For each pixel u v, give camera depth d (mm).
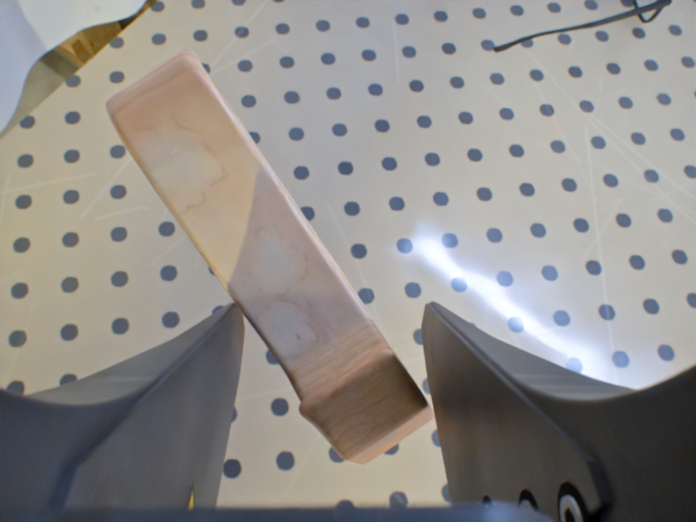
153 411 83
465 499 114
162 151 132
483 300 442
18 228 444
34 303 425
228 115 132
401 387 134
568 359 430
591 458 62
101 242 444
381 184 471
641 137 498
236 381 142
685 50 532
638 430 53
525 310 441
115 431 70
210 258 135
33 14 464
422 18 530
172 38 510
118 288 432
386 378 130
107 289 432
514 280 449
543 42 527
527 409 78
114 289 432
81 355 415
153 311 428
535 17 536
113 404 71
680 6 549
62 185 458
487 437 97
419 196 469
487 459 97
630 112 506
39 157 465
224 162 133
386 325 432
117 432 70
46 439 56
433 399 140
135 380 85
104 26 1258
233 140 132
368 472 397
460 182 475
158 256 442
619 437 56
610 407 58
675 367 432
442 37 524
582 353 432
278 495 390
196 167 132
